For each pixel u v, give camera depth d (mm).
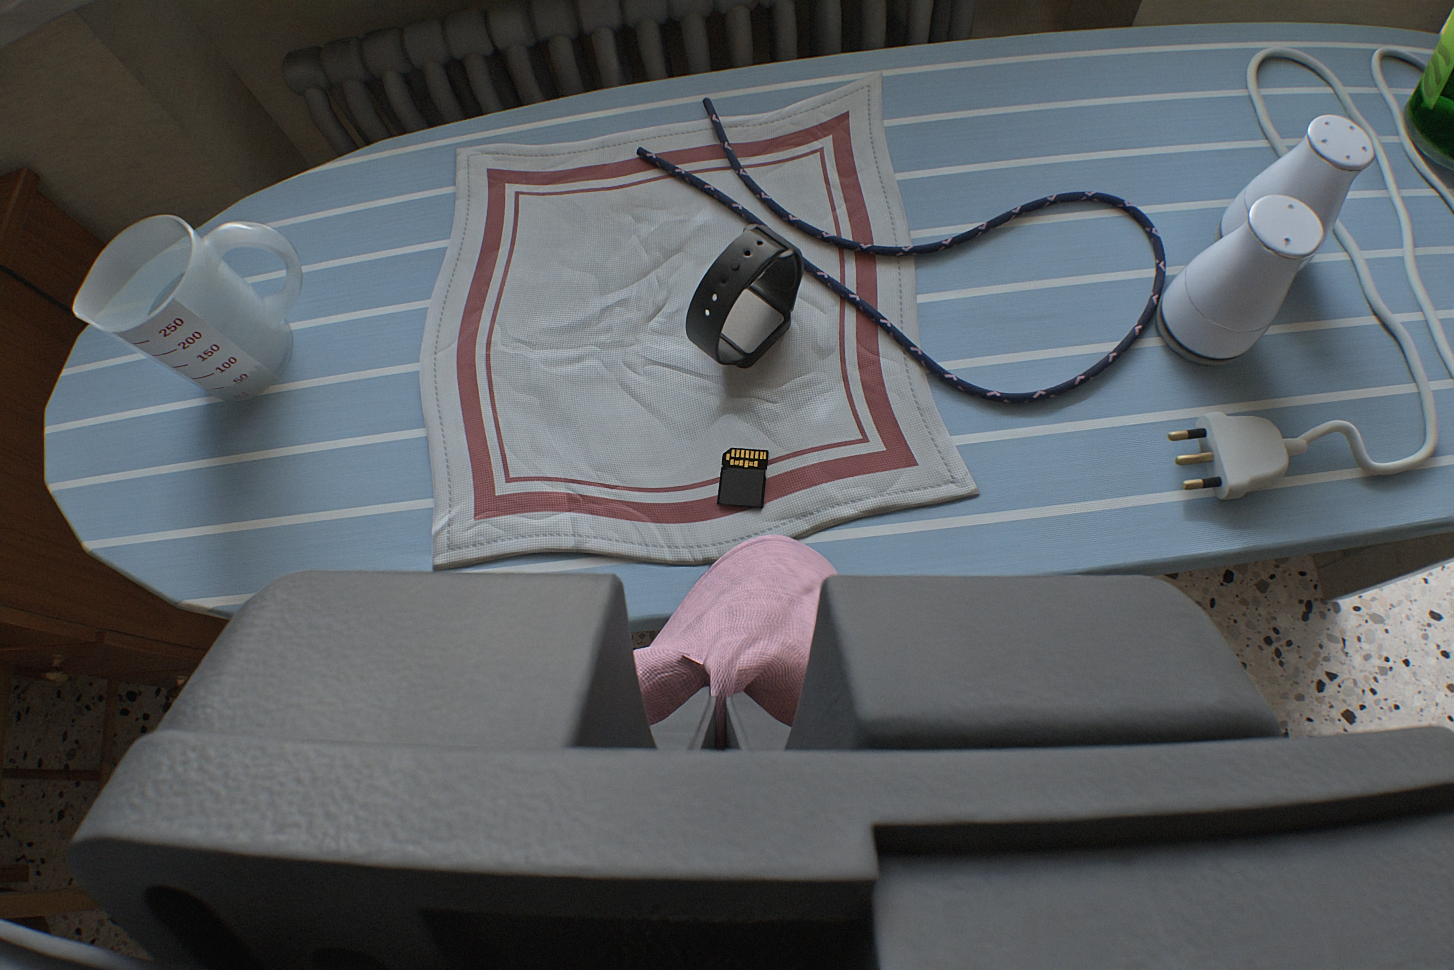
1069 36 466
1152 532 357
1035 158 436
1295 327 383
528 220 459
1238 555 350
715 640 147
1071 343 394
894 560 367
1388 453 355
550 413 414
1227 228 387
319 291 462
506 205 464
